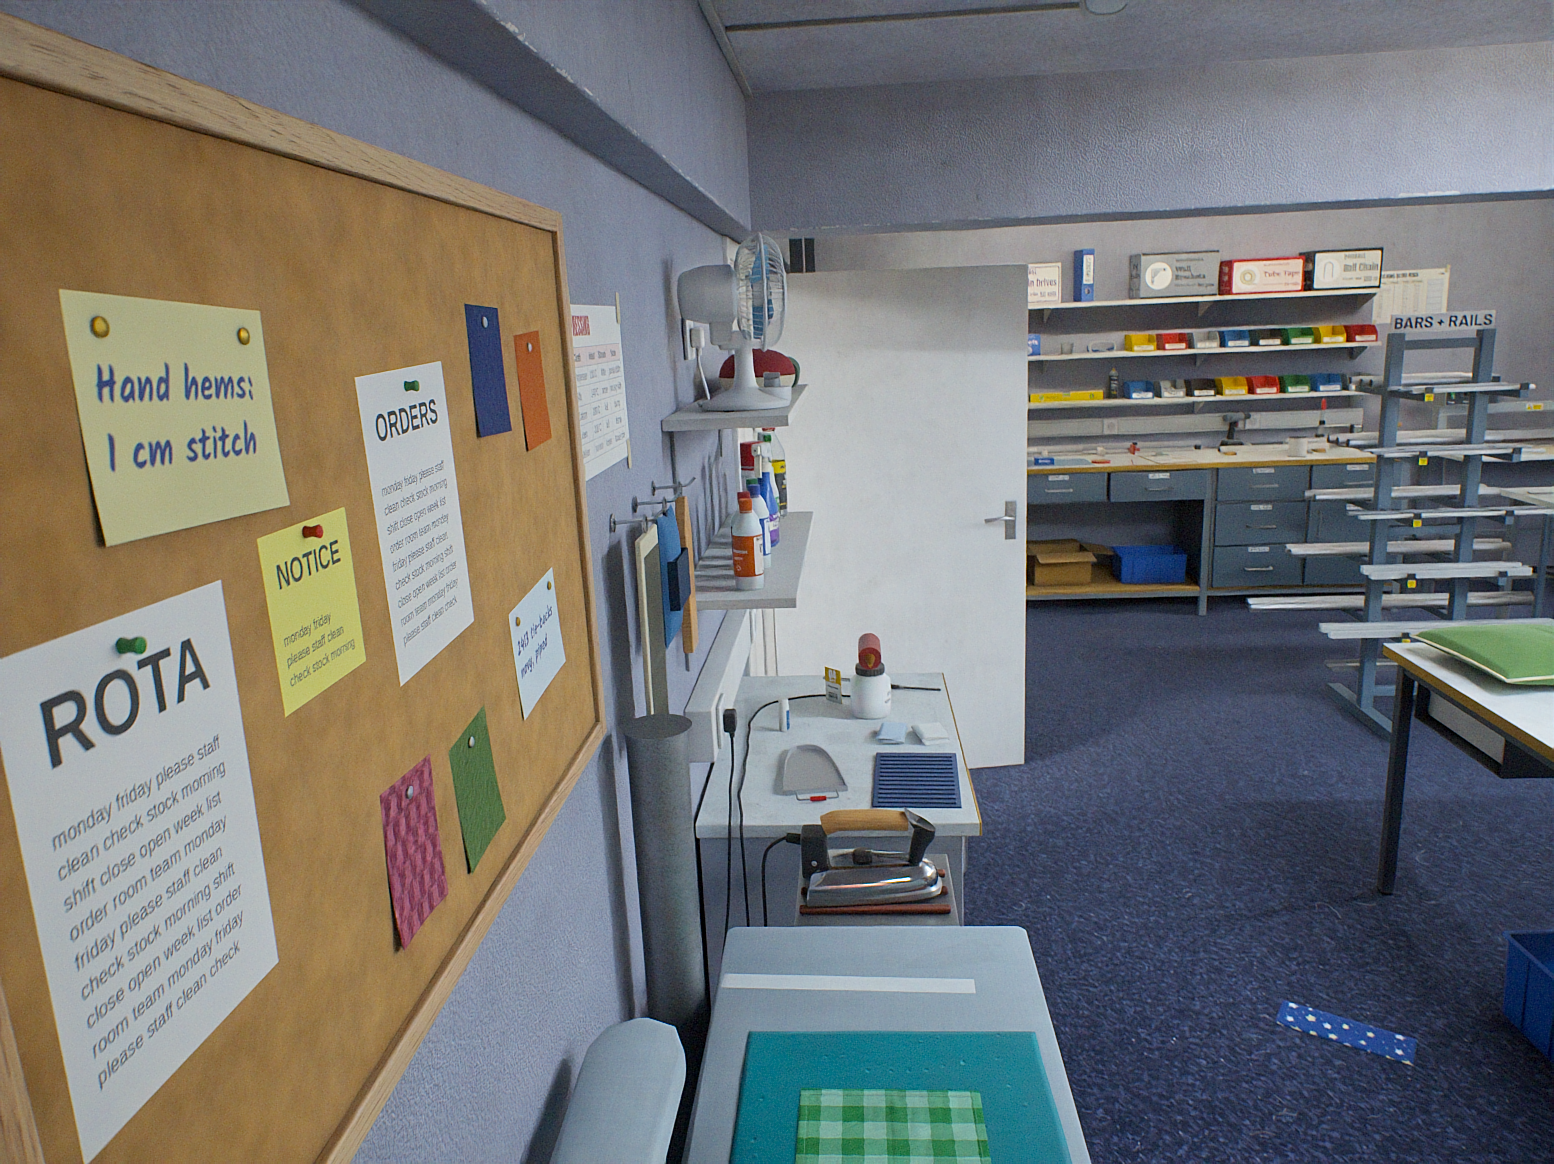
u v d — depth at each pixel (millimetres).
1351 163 2594
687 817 1383
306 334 623
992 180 2659
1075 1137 1156
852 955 1505
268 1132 561
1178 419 6550
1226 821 3738
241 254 559
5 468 400
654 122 1402
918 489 3971
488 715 908
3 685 395
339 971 641
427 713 781
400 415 746
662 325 1869
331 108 690
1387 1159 2247
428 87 852
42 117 423
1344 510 5976
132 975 460
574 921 1206
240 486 549
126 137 472
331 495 648
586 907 1258
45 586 418
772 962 1498
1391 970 2874
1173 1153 2290
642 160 1480
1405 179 2594
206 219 529
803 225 2715
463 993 872
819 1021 1367
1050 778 4145
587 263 1349
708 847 2028
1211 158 2613
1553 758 2359
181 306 508
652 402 1757
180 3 536
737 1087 1256
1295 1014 2710
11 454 403
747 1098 1235
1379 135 2575
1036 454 6519
